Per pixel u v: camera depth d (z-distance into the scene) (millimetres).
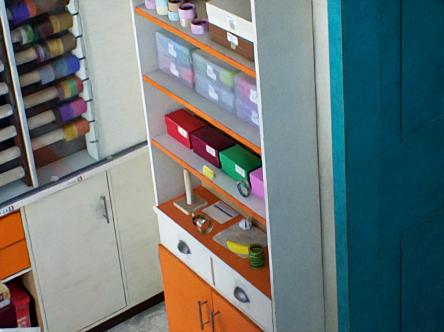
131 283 5093
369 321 3977
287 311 3916
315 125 3661
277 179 3639
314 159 3718
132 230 4981
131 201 4915
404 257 4039
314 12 3460
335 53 3416
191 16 3805
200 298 4371
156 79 4138
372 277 3894
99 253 4906
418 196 3978
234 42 3566
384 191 3816
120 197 4867
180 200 4459
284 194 3687
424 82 3771
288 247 3796
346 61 3411
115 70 4598
